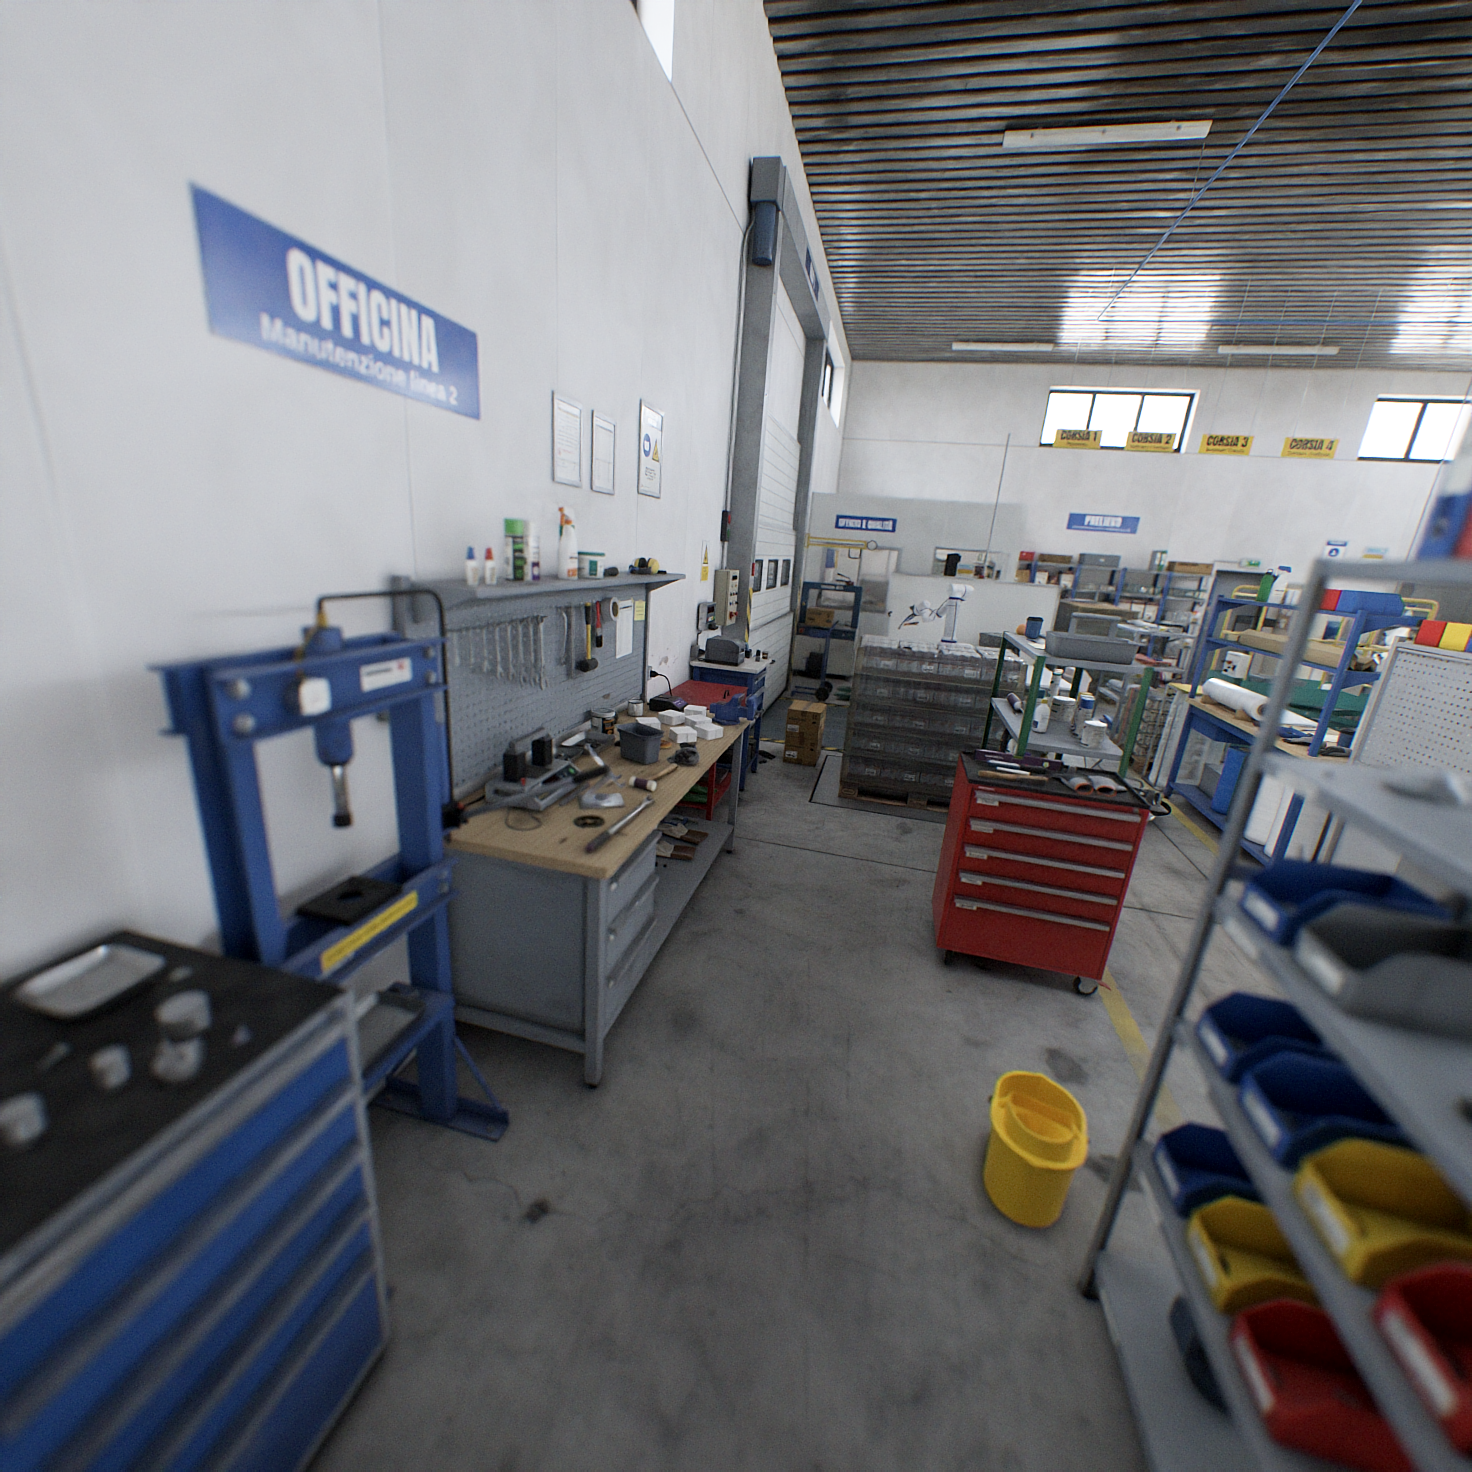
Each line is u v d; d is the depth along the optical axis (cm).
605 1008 219.2
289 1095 108.2
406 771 171.4
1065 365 1134.5
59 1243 77.3
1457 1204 100.8
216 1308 97.0
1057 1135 190.7
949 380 1183.1
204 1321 95.4
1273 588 461.0
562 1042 220.1
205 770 123.0
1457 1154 77.5
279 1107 106.6
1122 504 1168.6
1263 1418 106.0
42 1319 77.2
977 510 916.9
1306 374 1058.5
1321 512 1101.5
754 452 517.2
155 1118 90.5
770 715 736.2
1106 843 264.5
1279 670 124.6
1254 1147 114.5
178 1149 89.6
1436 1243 88.4
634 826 221.7
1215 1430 134.3
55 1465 80.1
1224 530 1141.6
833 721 732.2
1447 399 1038.9
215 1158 96.5
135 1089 94.6
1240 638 484.7
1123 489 1162.1
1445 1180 100.3
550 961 217.0
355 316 163.0
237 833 128.8
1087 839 266.0
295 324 148.0
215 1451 103.4
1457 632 310.9
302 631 135.9
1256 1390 108.0
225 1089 96.5
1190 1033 142.1
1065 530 1201.3
